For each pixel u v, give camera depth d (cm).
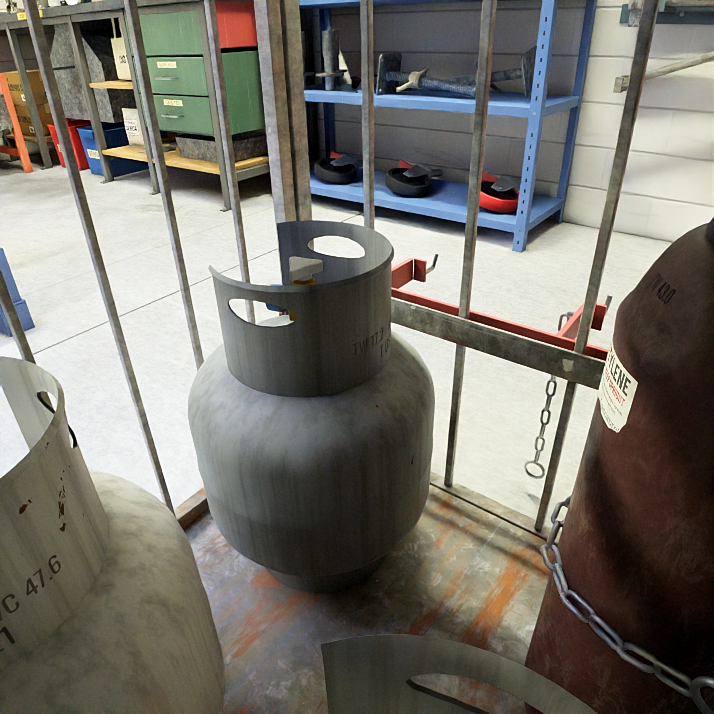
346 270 68.7
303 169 79.8
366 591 73.7
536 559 77.3
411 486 63.4
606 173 210.9
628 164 204.6
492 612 70.5
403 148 261.4
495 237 214.8
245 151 265.9
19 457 109.3
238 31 230.7
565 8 194.4
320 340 53.4
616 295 167.9
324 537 60.0
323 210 250.7
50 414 41.6
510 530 82.0
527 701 20.5
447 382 129.3
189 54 227.2
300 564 62.4
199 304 168.6
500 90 215.2
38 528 32.2
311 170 277.5
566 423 70.3
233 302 169.2
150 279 186.5
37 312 166.7
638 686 42.3
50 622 34.3
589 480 41.8
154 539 43.5
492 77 205.3
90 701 33.5
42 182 317.1
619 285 174.2
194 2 213.0
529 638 67.2
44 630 34.0
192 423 61.3
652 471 34.5
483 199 205.9
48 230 237.2
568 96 203.9
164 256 205.1
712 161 187.4
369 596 73.0
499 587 73.6
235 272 189.8
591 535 41.9
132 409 122.7
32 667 33.0
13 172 345.0
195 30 219.2
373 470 57.1
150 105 58.8
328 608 71.6
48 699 32.4
